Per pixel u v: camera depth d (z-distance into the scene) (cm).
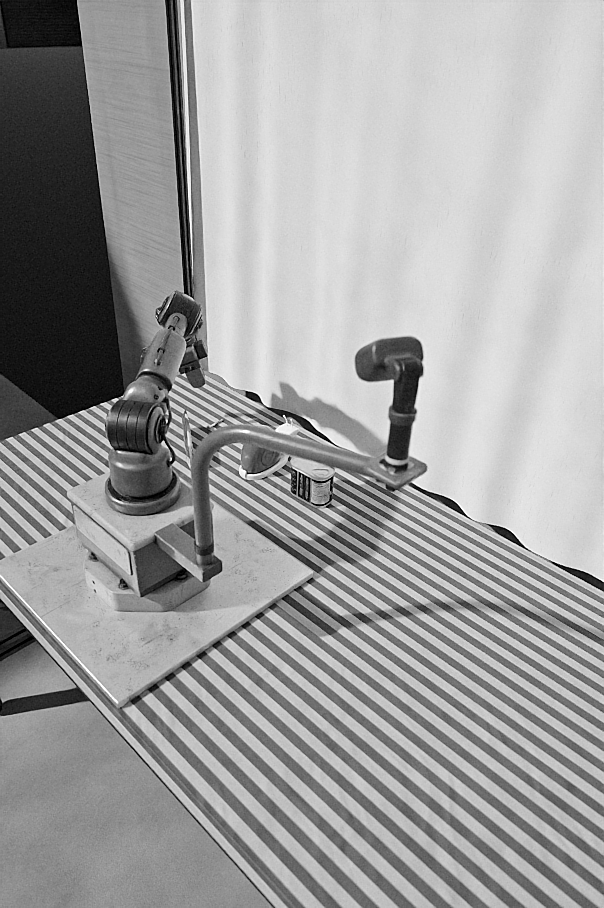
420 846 95.5
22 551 139.3
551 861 94.4
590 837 97.3
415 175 135.5
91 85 218.4
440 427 152.7
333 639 125.2
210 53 161.6
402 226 142.1
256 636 125.2
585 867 93.9
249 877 94.1
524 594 136.1
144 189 218.2
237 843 95.1
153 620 125.4
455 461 155.3
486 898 90.3
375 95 134.2
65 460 168.6
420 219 138.7
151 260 230.0
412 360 80.9
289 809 99.2
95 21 205.1
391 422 84.6
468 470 152.5
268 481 164.2
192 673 118.1
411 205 138.8
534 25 110.1
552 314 125.8
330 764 105.1
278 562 139.0
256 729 109.7
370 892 90.5
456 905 89.5
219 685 116.3
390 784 102.8
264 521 152.0
